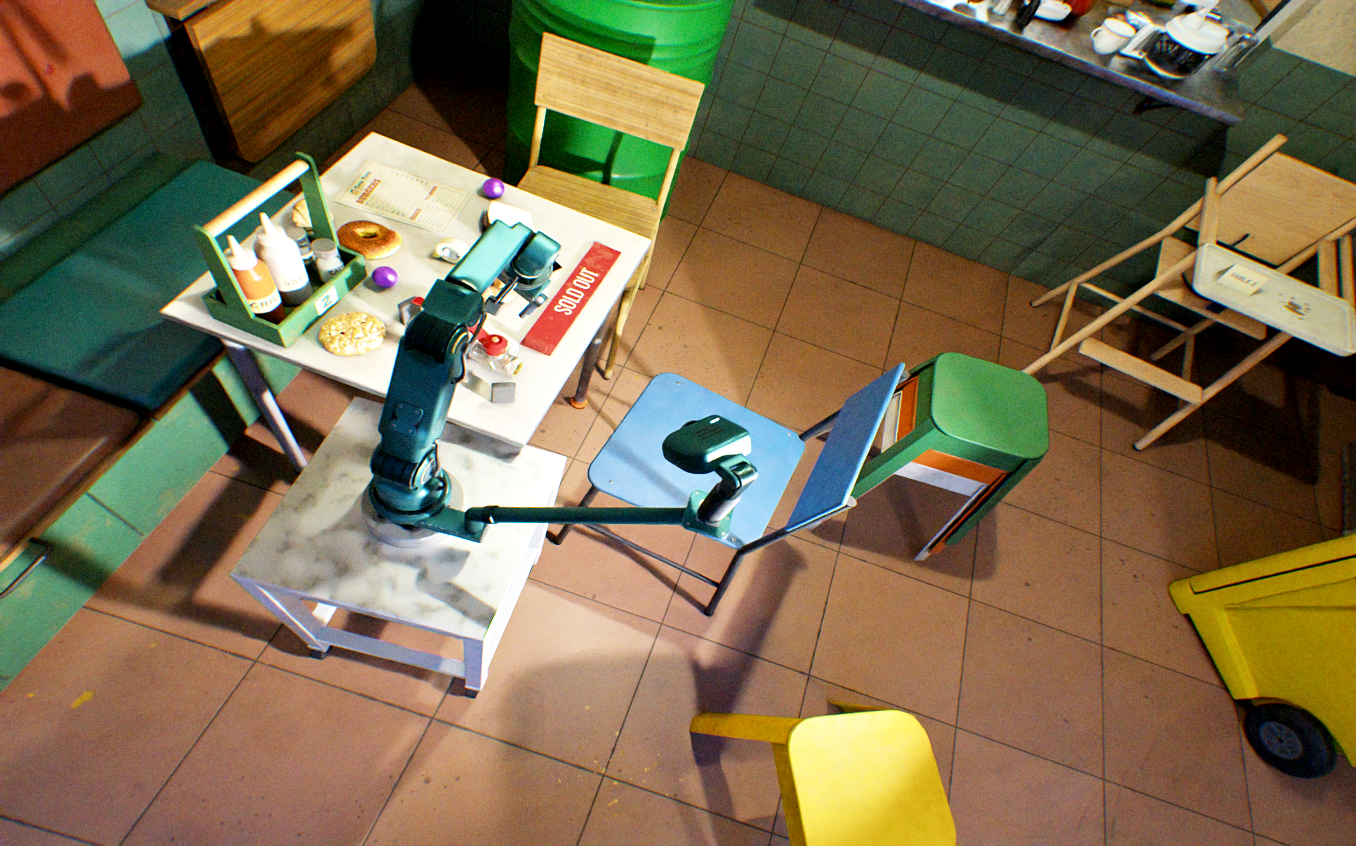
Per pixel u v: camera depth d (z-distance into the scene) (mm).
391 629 1691
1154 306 2885
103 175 1663
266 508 1776
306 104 2050
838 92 2494
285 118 1993
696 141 2818
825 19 2307
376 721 1585
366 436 1211
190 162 1884
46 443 1303
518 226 931
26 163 1426
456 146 2611
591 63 1737
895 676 1909
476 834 1518
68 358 1395
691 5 1803
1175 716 2034
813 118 2600
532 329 1334
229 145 1956
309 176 1129
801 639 1905
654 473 1564
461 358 881
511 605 1580
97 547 1475
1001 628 2058
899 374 1374
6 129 1364
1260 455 2687
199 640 1594
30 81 1366
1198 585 2158
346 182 1429
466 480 1209
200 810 1440
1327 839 1943
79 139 1506
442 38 2757
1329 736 1900
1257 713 2008
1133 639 2138
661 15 1802
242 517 1752
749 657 1847
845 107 2532
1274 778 2002
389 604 1076
